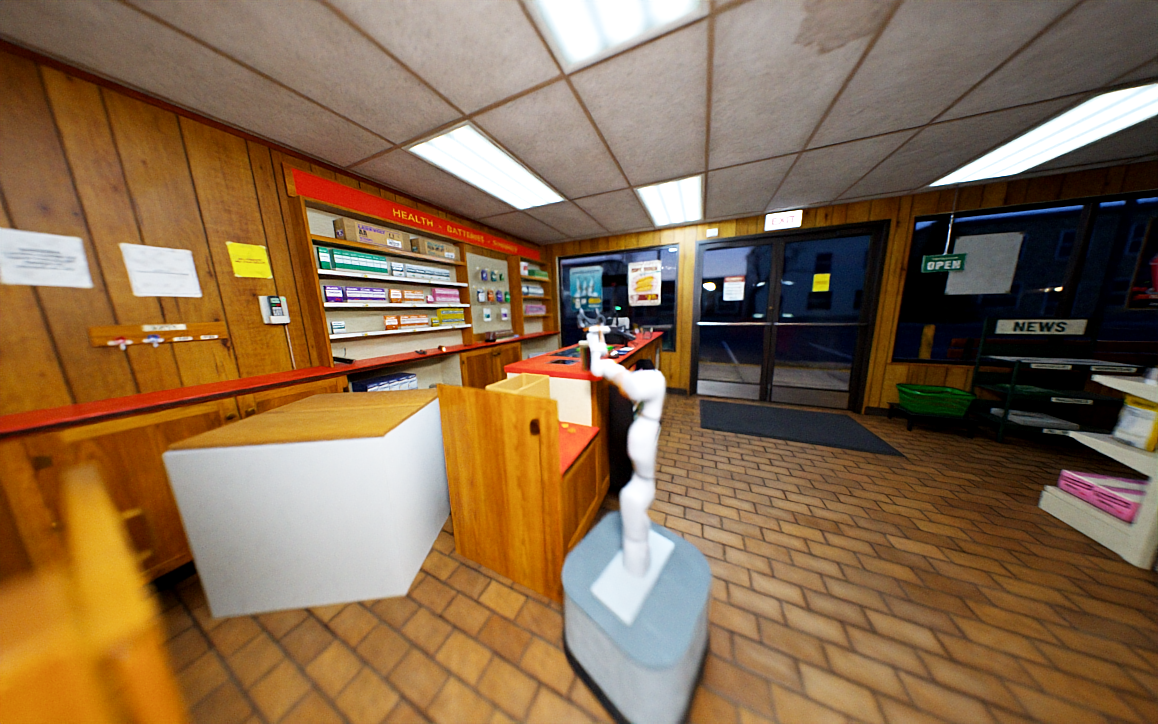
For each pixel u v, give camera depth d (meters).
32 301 1.050
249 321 1.557
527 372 1.555
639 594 0.865
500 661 0.935
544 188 2.261
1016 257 2.402
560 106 1.362
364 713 0.820
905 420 2.778
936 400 2.635
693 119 1.476
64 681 0.220
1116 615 1.033
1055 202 2.258
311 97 1.276
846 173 2.123
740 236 3.160
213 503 1.010
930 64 1.166
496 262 3.364
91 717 0.231
